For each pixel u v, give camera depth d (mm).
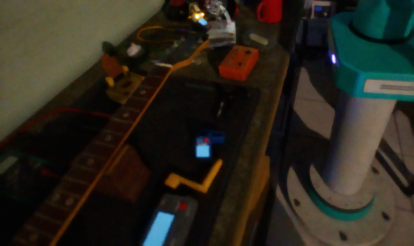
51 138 617
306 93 1825
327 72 1992
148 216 463
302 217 1145
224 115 641
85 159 446
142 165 506
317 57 2152
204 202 476
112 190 472
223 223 449
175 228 427
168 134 605
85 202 490
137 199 484
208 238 429
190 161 545
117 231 446
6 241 445
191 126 620
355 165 980
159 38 967
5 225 466
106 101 707
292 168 1331
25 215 477
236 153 554
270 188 1299
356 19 703
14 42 629
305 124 1610
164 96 709
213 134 584
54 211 385
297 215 1163
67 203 392
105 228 451
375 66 595
